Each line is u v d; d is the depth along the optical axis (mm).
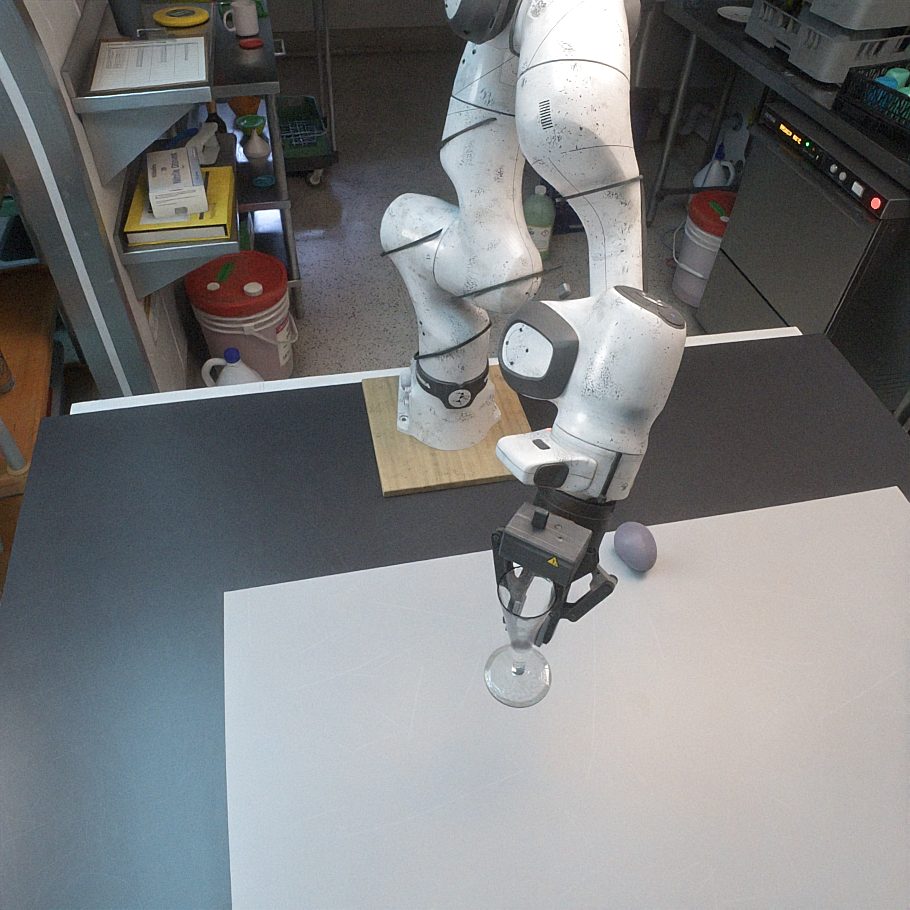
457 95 845
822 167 1890
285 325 2248
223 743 865
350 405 1274
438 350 1053
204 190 1530
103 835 784
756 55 2179
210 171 1698
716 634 997
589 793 845
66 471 1140
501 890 770
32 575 1007
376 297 2729
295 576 1030
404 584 1027
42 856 766
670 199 3378
